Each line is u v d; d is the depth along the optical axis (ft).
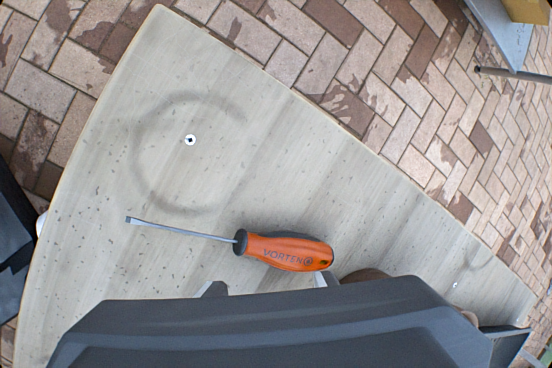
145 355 0.212
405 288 0.264
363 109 3.912
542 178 6.349
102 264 0.670
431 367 0.166
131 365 0.198
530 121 5.510
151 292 0.732
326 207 0.843
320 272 0.487
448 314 0.218
